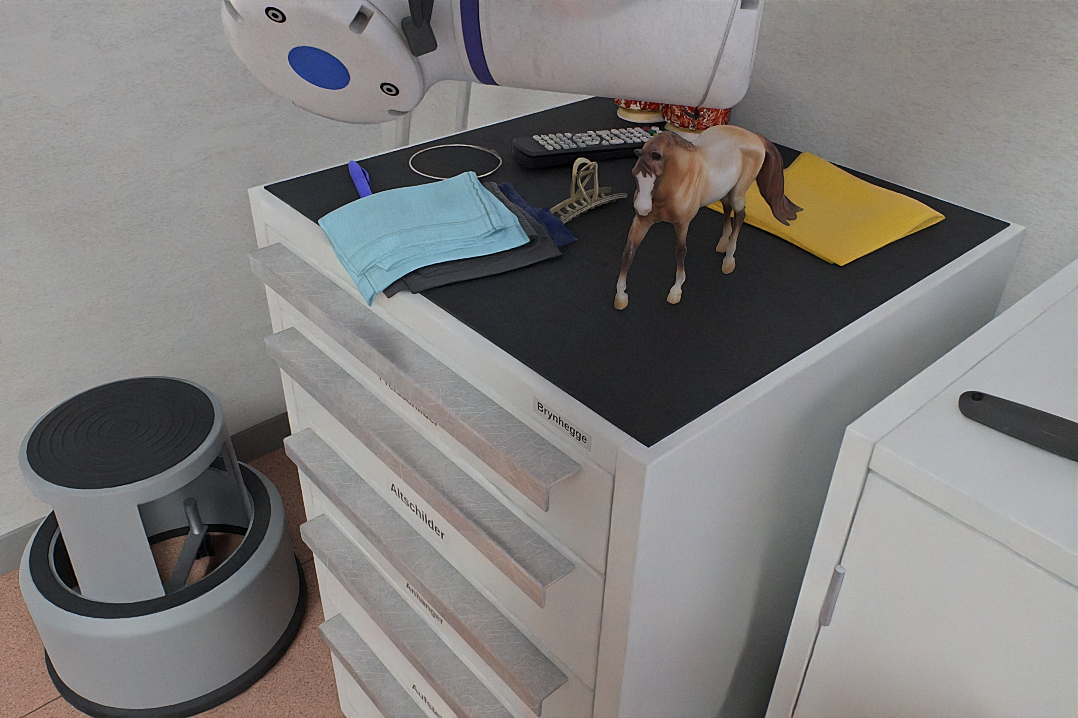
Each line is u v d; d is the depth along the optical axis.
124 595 1.287
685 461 0.583
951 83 0.877
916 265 0.778
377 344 0.730
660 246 0.798
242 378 1.791
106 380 1.594
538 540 0.686
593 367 0.636
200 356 1.703
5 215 1.362
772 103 1.043
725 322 0.691
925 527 0.565
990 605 0.549
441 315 0.698
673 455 0.568
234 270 1.671
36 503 1.608
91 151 1.405
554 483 0.595
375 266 0.738
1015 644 0.545
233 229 1.632
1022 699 0.556
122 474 1.217
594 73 0.390
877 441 0.575
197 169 1.535
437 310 0.704
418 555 0.854
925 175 0.932
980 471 0.550
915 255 0.794
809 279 0.752
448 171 0.935
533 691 0.732
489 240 0.751
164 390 1.379
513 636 0.777
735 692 0.883
